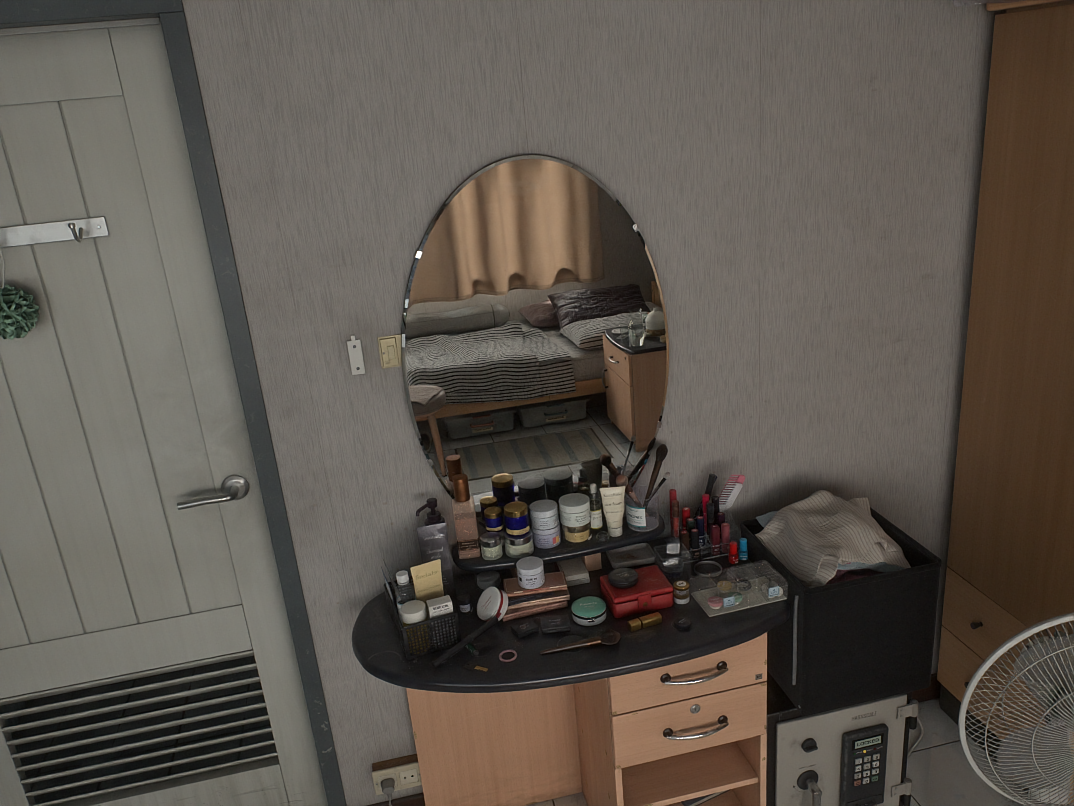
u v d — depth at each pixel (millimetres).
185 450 1970
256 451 1904
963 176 2071
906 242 2094
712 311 2041
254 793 2294
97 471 1942
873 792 2070
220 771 2276
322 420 1920
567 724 2276
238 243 1765
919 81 1971
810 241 2038
